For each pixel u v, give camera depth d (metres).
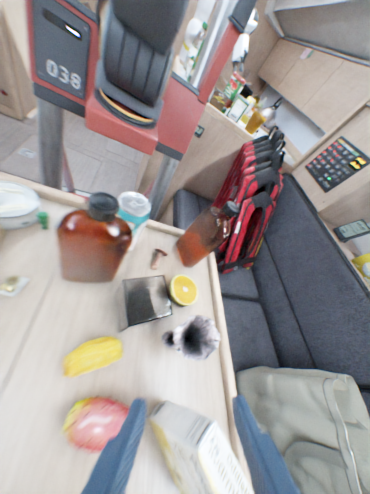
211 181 1.131
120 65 0.321
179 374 0.319
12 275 0.262
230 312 0.784
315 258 0.792
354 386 0.477
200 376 0.336
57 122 0.482
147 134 0.409
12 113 1.258
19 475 0.187
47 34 0.358
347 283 0.674
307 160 1.025
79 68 0.402
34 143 1.259
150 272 0.399
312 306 0.749
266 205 0.836
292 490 0.085
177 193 1.116
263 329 0.834
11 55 1.062
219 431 0.179
